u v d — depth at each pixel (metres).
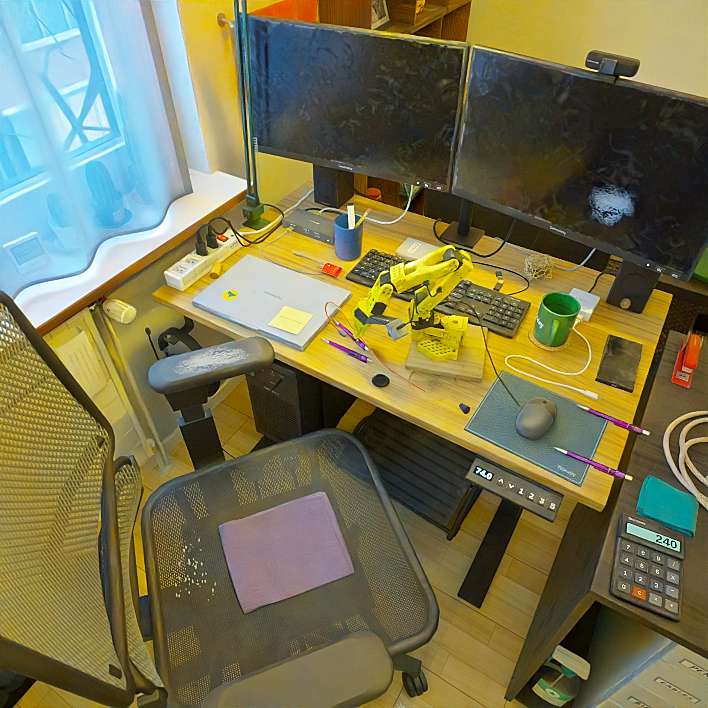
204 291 1.332
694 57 2.253
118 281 1.265
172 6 1.293
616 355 1.196
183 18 1.312
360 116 1.273
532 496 0.999
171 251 1.570
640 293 1.266
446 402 1.115
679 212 1.005
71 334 1.281
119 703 0.683
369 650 0.719
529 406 1.064
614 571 0.862
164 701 0.811
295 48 1.229
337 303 1.302
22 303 1.182
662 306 1.329
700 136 0.918
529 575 1.612
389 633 0.973
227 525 1.107
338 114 1.292
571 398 1.124
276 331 1.233
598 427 1.069
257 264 1.409
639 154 0.994
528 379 1.160
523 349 1.223
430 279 1.058
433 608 1.027
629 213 1.064
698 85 2.302
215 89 1.482
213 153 1.566
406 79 1.175
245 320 1.259
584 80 0.985
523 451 1.029
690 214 0.995
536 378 1.160
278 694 0.684
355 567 1.099
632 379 1.147
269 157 1.789
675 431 1.066
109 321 1.398
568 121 1.042
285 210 1.631
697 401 1.120
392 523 1.156
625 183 1.038
